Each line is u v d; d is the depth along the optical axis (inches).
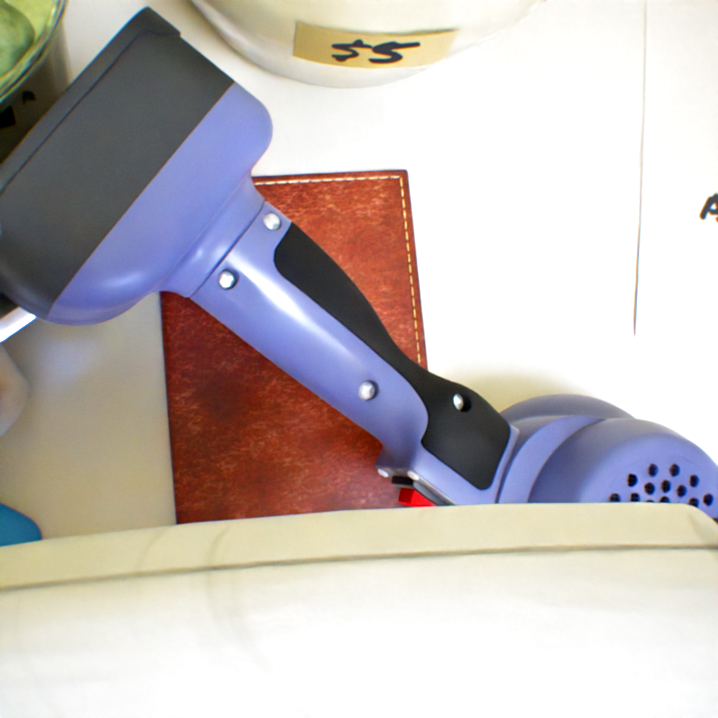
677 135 16.20
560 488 11.51
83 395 14.45
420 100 15.72
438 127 15.70
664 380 15.62
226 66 15.39
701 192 16.11
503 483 11.79
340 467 14.51
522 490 11.86
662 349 15.69
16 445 14.23
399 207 15.15
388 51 12.14
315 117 15.46
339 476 14.50
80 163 9.85
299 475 14.42
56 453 14.29
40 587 2.07
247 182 11.32
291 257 11.32
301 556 2.08
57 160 9.78
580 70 16.16
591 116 16.07
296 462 14.44
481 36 12.44
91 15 15.23
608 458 11.43
